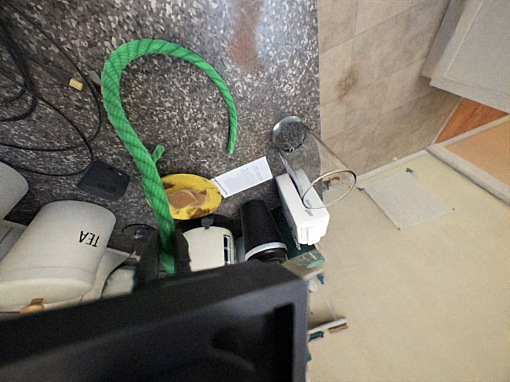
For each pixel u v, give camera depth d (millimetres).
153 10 158
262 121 270
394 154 1940
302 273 1700
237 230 530
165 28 168
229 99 224
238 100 237
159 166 286
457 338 1158
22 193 245
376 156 1883
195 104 227
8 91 174
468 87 974
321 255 444
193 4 161
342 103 1271
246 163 329
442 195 1679
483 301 1212
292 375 60
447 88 1072
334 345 1336
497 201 1507
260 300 53
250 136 286
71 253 251
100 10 150
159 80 198
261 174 362
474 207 1538
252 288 54
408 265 1462
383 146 1780
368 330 1321
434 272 1383
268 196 432
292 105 262
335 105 1270
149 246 88
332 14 867
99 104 201
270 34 192
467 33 897
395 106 1418
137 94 203
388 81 1228
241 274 64
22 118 191
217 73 207
